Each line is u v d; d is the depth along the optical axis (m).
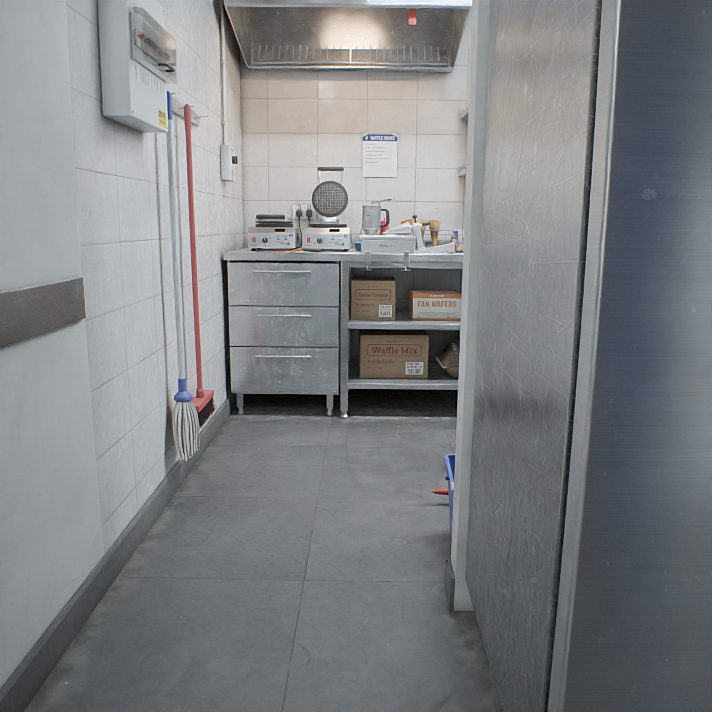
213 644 1.631
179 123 2.591
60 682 1.476
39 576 1.484
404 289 4.090
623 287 0.781
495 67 1.382
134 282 2.109
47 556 1.524
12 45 1.335
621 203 0.761
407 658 1.587
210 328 3.180
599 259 0.777
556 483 0.926
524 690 1.080
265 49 3.771
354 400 3.937
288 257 3.362
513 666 1.163
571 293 0.868
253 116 3.888
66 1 1.575
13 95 1.347
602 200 0.765
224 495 2.542
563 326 0.903
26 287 1.405
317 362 3.507
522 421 1.130
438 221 3.753
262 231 3.540
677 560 0.852
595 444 0.821
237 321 3.465
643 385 0.805
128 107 1.814
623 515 0.840
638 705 0.898
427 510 2.426
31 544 1.448
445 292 3.614
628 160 0.751
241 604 1.809
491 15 1.425
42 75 1.469
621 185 0.757
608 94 0.743
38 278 1.475
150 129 2.088
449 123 3.889
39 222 1.475
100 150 1.814
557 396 0.927
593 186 0.793
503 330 1.292
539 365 1.025
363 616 1.760
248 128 3.902
